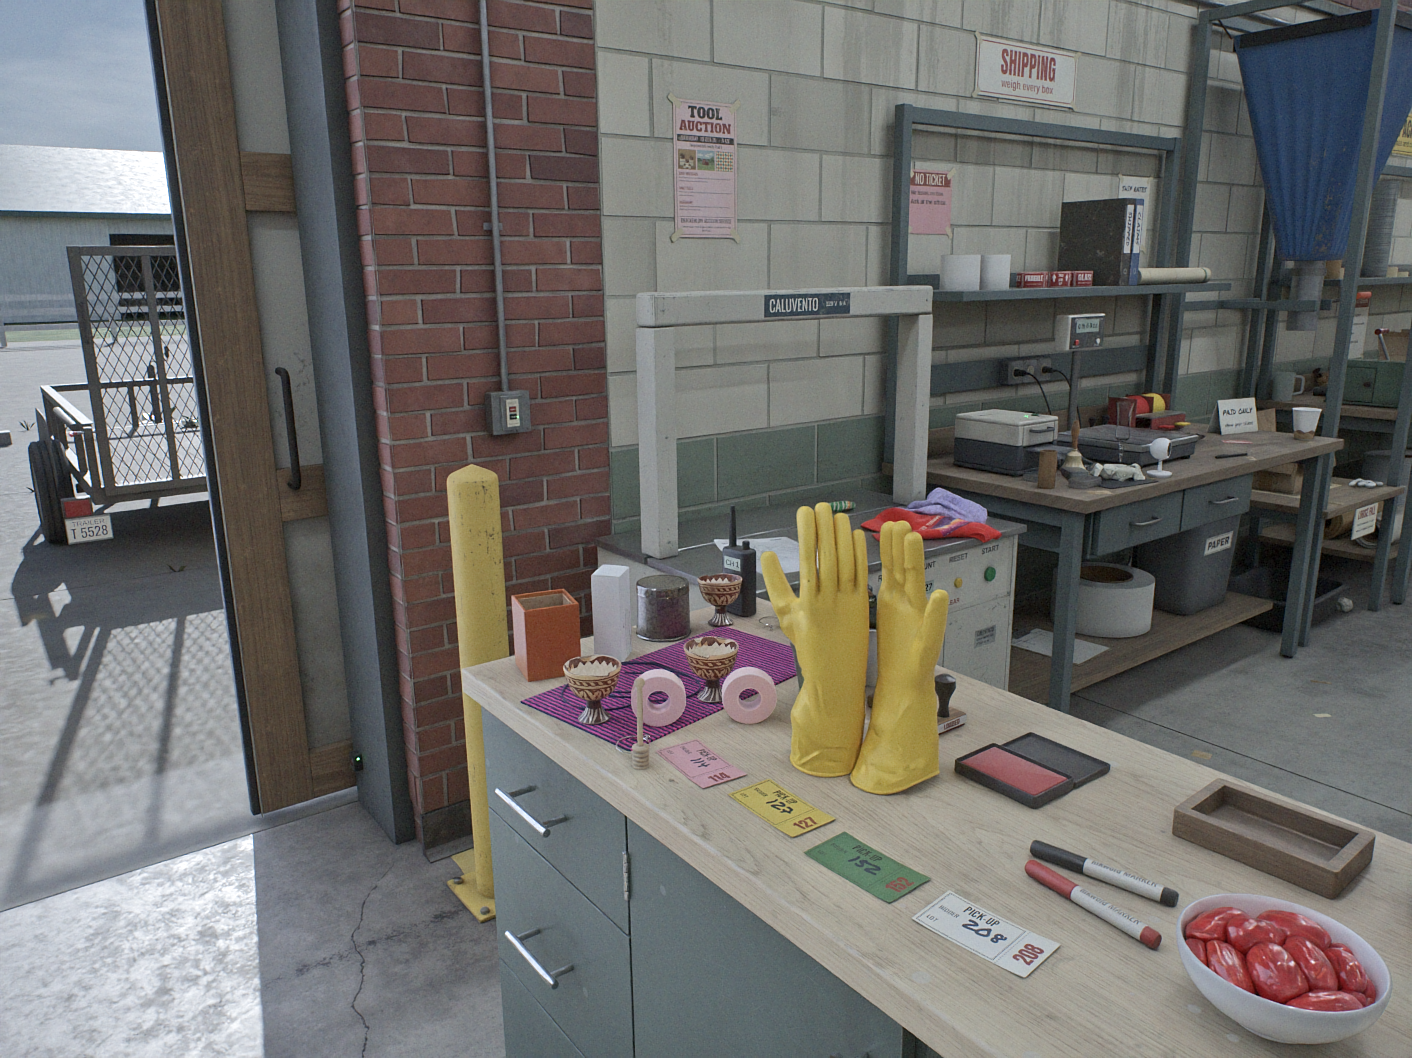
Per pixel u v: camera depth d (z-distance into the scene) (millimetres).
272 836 2778
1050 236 3753
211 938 2350
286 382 2594
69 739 3386
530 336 2578
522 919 1519
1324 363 5306
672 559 2493
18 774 3149
